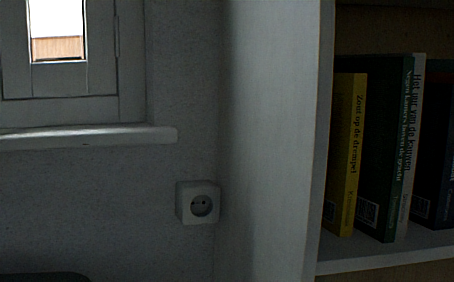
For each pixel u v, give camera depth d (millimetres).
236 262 617
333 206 516
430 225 502
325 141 403
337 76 493
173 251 719
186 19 637
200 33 643
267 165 507
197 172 690
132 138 634
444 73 502
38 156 675
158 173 688
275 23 463
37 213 696
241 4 550
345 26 635
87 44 700
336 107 500
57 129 684
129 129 648
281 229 477
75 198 693
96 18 691
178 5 632
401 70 432
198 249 720
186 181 688
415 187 528
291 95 441
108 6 687
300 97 423
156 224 707
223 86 638
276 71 470
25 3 682
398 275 738
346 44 641
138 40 700
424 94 503
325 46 383
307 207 420
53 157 677
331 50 384
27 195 689
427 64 562
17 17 686
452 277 747
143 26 695
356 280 735
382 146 472
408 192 468
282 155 469
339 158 499
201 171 690
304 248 428
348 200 494
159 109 666
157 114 668
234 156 610
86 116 724
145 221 706
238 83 581
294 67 431
